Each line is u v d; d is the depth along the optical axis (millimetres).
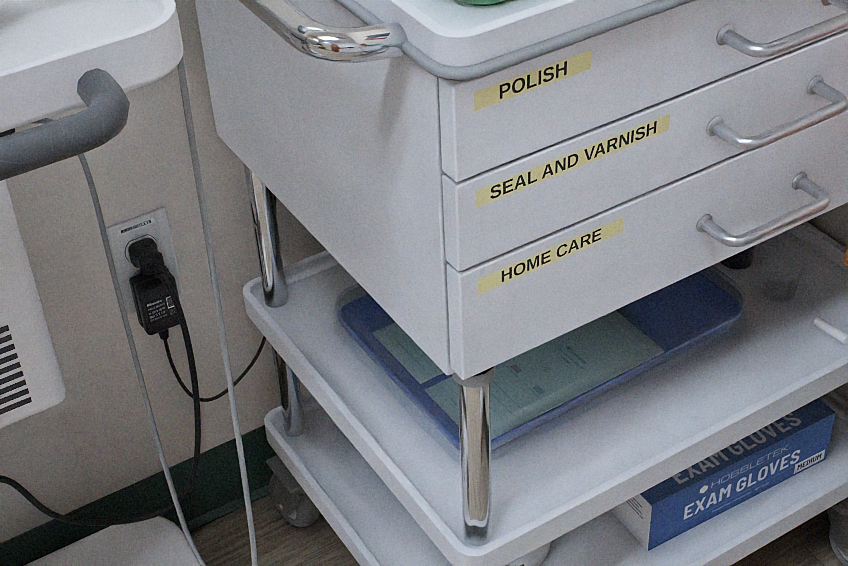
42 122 970
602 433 1218
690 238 1032
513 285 948
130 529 1440
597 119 904
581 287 991
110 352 1424
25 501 1470
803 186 1061
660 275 1036
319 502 1416
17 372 1028
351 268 1085
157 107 1296
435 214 906
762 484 1396
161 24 702
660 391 1258
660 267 1031
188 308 1450
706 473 1335
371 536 1380
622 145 931
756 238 1011
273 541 1599
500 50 815
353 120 969
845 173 1100
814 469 1427
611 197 955
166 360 1472
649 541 1341
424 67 818
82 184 1296
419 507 1143
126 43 693
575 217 945
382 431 1232
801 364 1279
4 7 749
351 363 1307
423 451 1210
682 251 1035
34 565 1407
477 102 836
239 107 1181
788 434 1372
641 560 1341
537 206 917
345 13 913
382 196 974
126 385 1460
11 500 1458
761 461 1369
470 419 1029
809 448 1406
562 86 869
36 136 643
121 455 1511
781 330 1318
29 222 1286
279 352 1339
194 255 1416
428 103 853
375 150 954
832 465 1430
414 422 1239
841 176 1100
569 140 902
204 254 1423
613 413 1238
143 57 703
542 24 823
